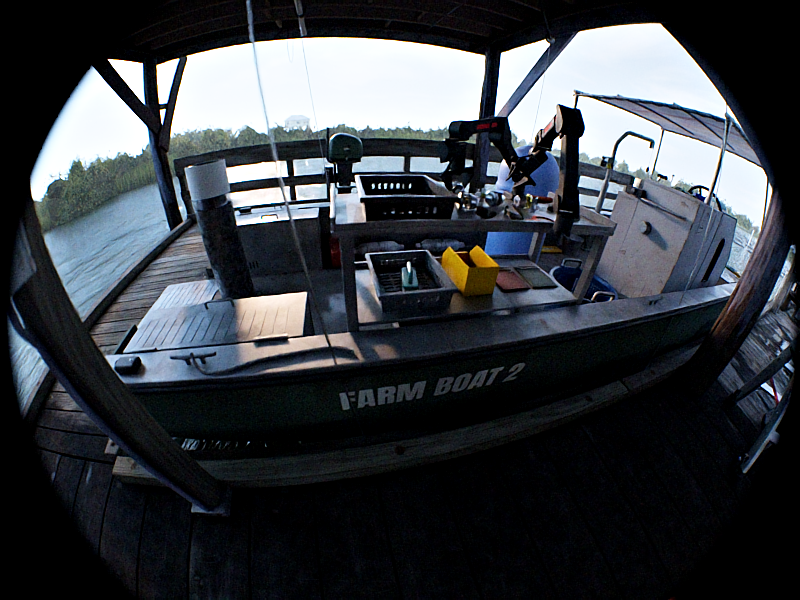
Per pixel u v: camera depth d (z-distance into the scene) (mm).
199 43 2005
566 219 784
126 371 683
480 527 802
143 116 1914
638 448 999
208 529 700
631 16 1037
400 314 993
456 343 917
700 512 659
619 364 1538
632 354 1487
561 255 2769
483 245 2797
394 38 2777
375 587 637
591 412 1160
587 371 1428
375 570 682
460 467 992
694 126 1506
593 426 1121
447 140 900
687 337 1736
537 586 614
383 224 749
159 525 651
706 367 1123
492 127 956
